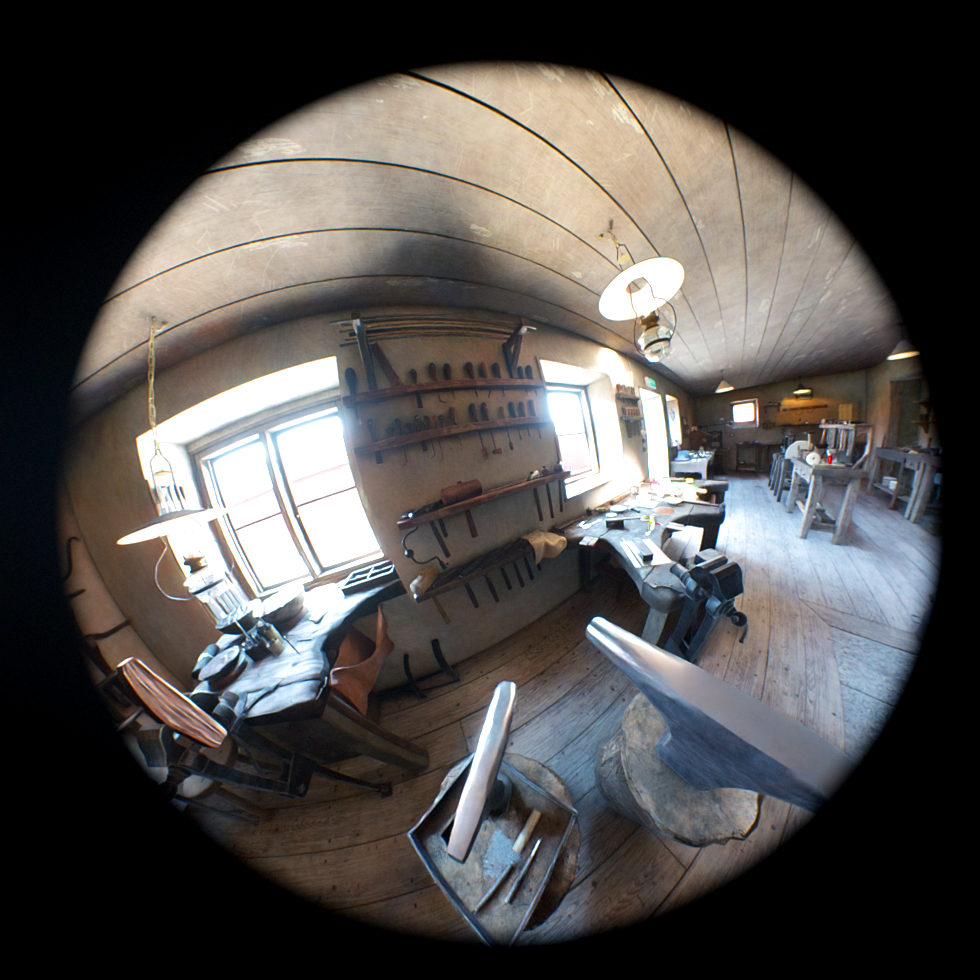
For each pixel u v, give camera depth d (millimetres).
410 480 811
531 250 443
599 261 478
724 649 533
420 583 748
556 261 502
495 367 877
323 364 556
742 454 2845
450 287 599
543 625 1261
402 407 742
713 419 3295
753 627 515
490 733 233
